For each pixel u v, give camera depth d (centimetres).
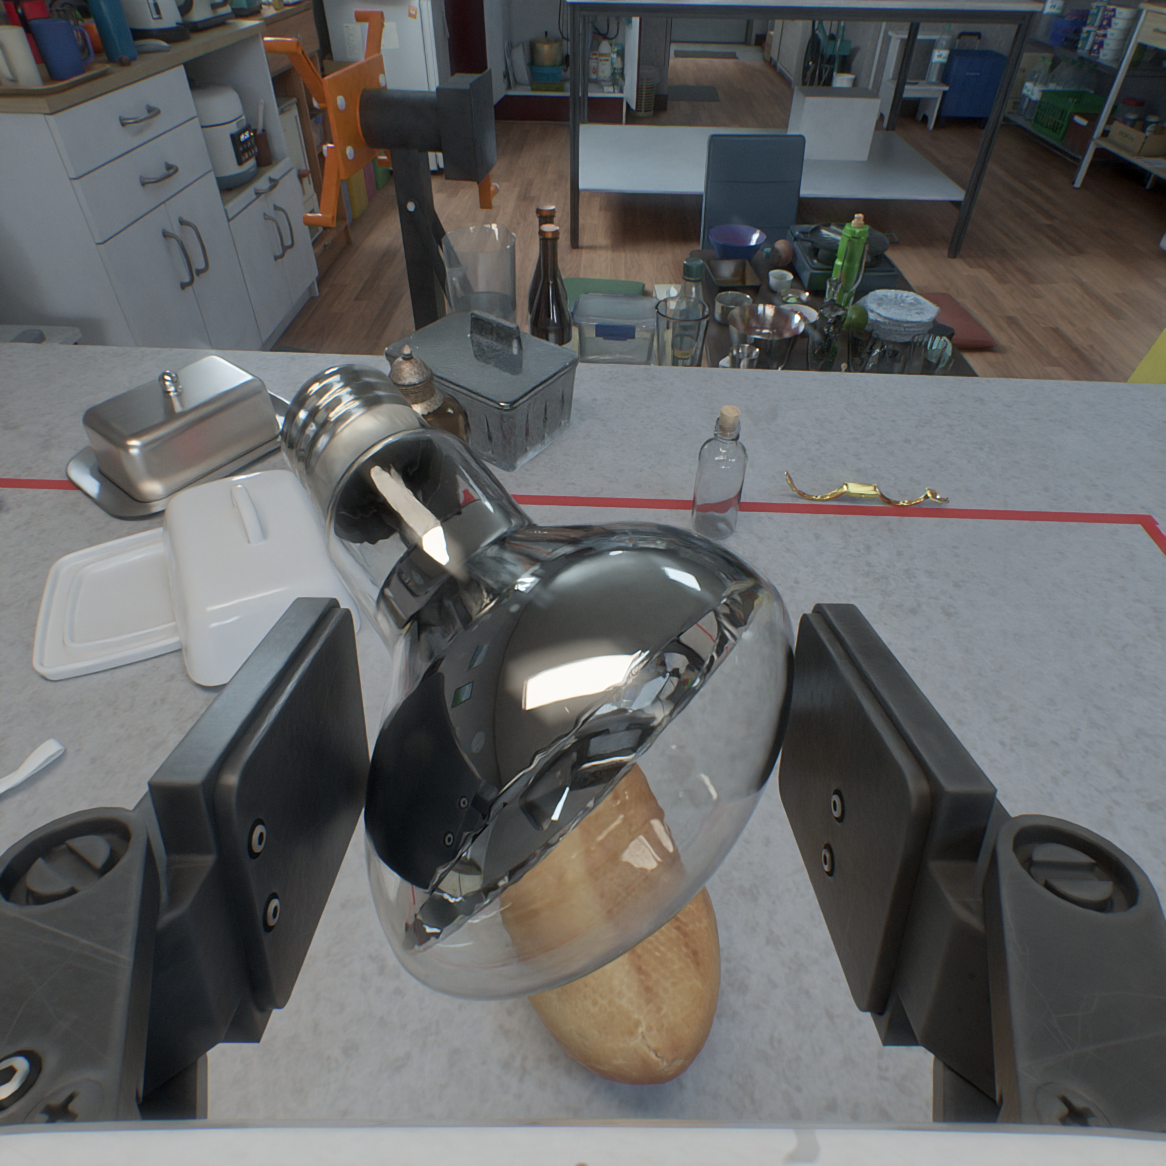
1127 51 372.8
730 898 37.4
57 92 150.1
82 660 46.8
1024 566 56.4
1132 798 41.9
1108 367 254.7
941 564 56.4
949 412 73.1
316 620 9.2
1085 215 377.7
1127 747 44.4
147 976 5.4
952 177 426.5
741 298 200.7
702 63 705.8
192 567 45.8
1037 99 469.5
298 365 78.8
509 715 8.1
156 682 47.2
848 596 53.7
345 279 304.4
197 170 201.1
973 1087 6.6
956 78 496.9
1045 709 46.4
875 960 7.5
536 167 431.9
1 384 75.1
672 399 74.4
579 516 60.3
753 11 276.8
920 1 272.3
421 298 174.1
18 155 153.3
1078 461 67.0
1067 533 59.4
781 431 70.2
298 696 8.2
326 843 9.1
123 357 79.7
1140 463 66.9
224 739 7.0
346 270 311.6
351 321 274.9
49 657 47.8
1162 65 387.4
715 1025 33.2
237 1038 7.6
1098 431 70.8
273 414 67.6
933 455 67.5
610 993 27.3
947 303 280.1
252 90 247.0
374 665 48.4
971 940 6.3
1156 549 58.0
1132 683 48.0
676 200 388.3
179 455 61.2
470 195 390.6
